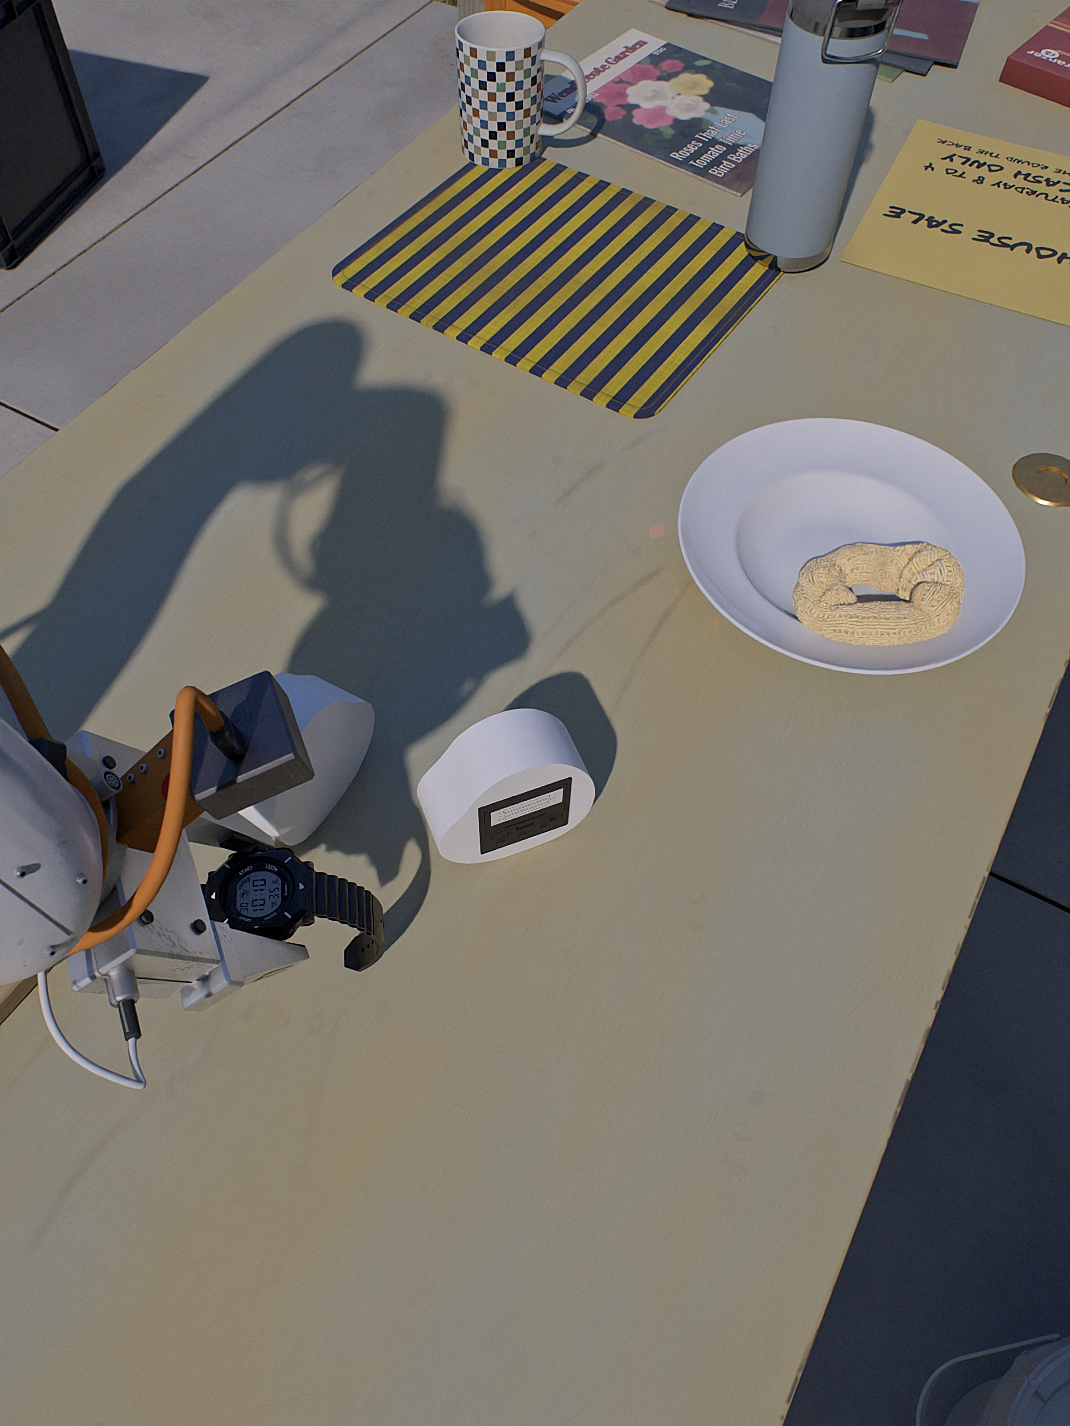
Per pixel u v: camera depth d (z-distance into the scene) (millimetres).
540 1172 556
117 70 2649
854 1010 607
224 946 463
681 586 778
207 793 398
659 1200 550
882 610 696
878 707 722
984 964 1417
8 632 743
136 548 788
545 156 1089
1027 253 1010
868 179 1076
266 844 556
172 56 2692
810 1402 1144
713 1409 501
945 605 692
